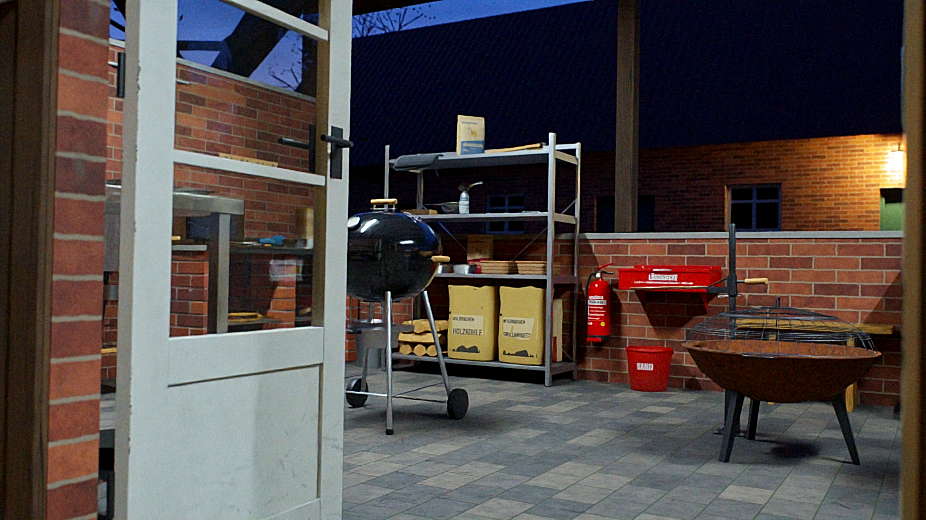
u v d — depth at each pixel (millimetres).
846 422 3170
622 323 5411
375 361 5994
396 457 3131
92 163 1585
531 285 5751
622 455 3239
